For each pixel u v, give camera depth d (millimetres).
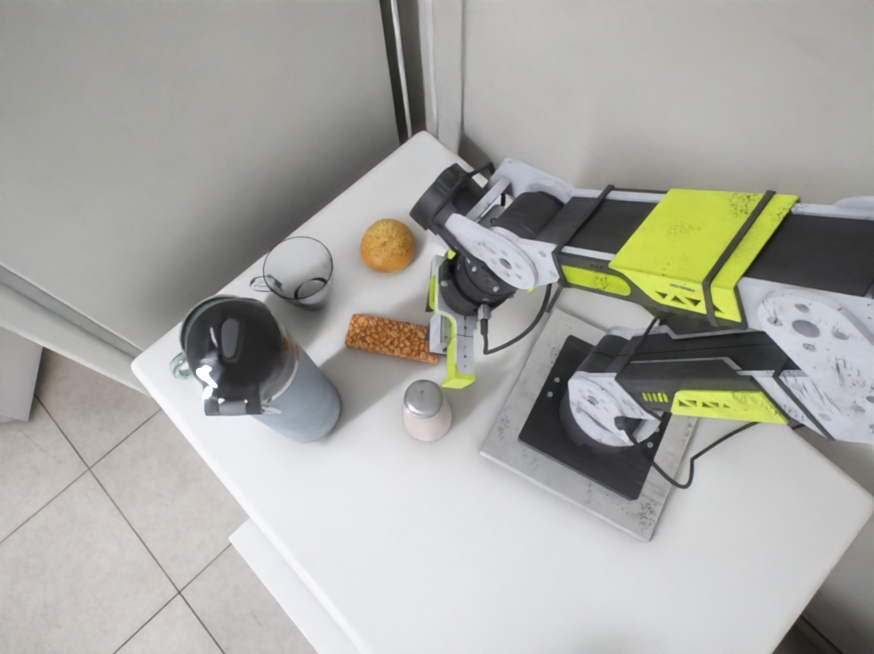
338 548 618
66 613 1372
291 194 836
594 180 741
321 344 704
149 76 551
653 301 329
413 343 686
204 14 549
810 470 637
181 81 580
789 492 629
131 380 863
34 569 1409
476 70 767
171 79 570
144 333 810
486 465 647
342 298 725
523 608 593
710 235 303
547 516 626
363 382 685
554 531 620
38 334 671
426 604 597
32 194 547
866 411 275
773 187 543
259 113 685
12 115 486
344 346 702
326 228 763
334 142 826
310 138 782
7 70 460
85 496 1470
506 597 597
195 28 552
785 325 268
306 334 709
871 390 262
